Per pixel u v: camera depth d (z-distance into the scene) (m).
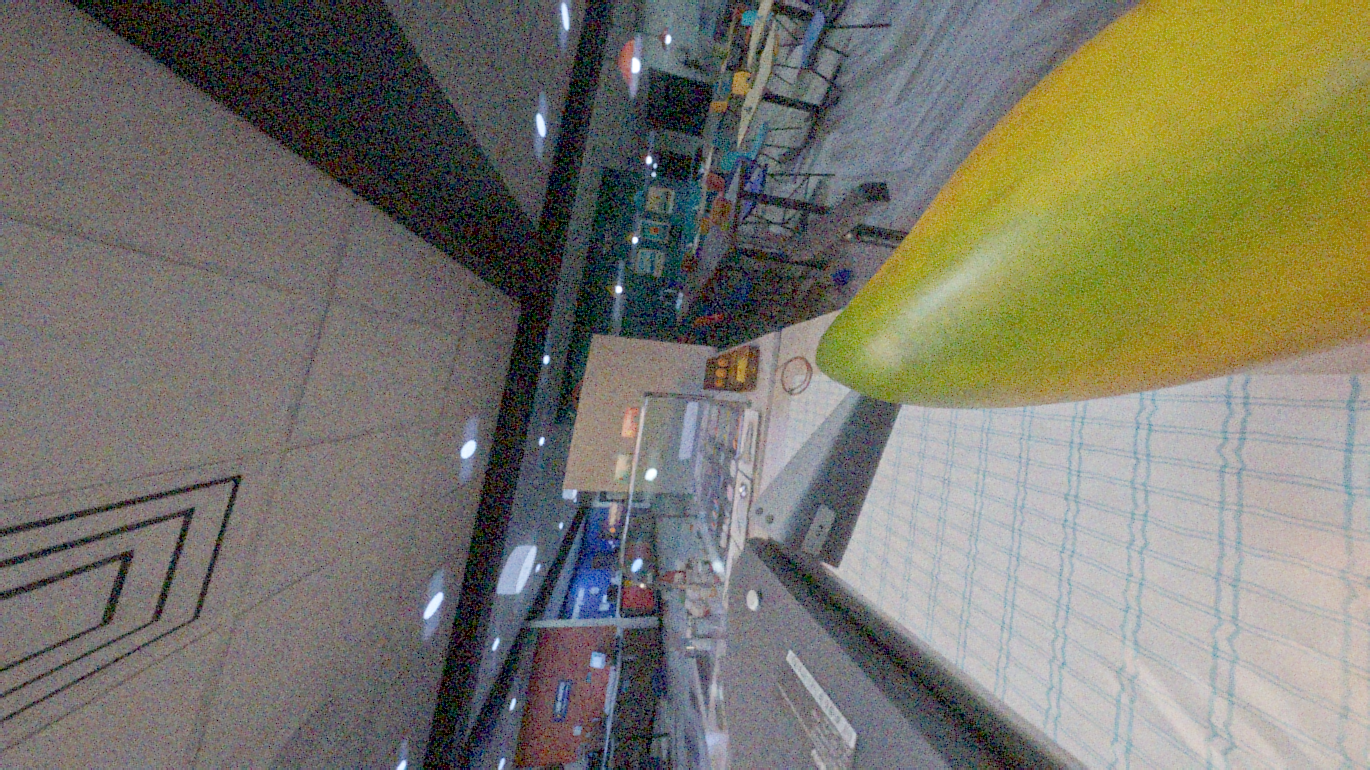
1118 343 0.055
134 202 0.496
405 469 1.207
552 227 2.131
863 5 2.289
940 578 0.390
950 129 1.378
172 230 0.539
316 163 0.728
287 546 0.815
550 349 4.586
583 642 5.670
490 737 3.839
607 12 2.423
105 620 0.524
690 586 1.150
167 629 0.608
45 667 0.475
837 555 0.100
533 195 1.940
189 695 0.665
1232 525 0.211
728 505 1.318
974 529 0.362
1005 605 0.323
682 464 2.088
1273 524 0.198
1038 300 0.057
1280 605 0.192
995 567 0.336
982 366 0.069
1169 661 0.226
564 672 5.574
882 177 1.773
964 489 0.379
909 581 0.429
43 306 0.436
